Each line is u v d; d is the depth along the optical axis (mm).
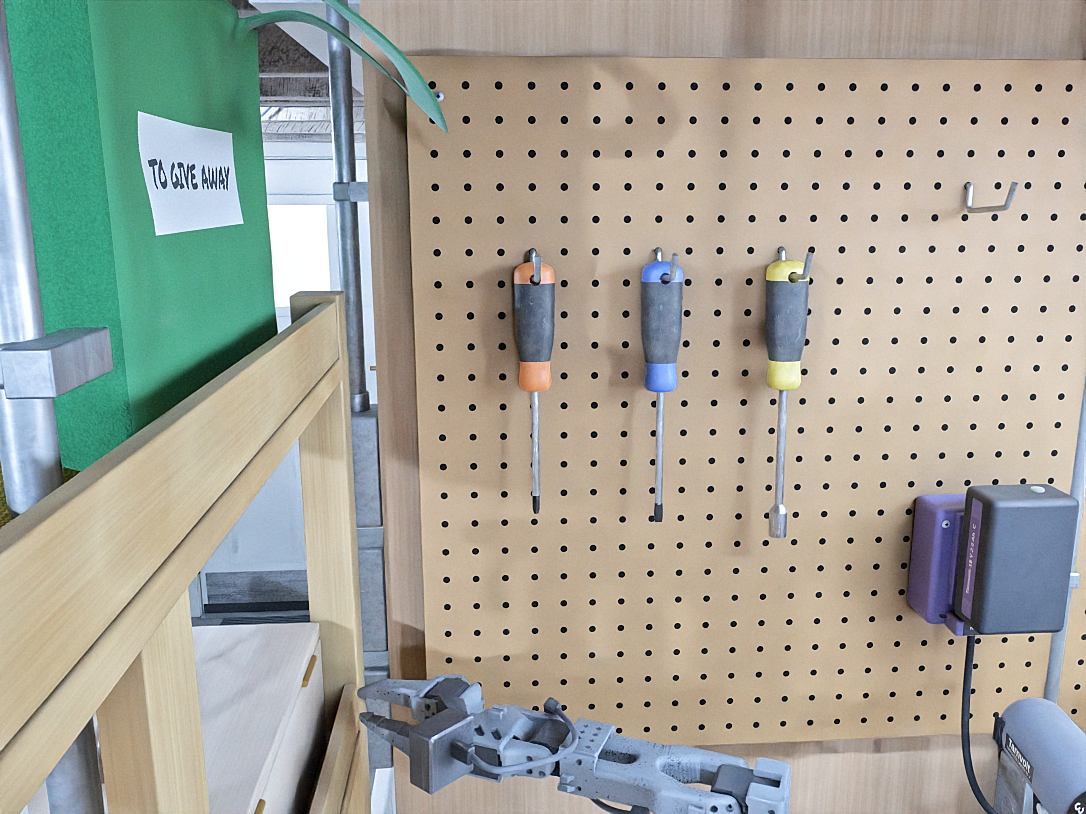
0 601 220
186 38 489
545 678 827
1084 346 792
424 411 765
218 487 400
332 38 742
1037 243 770
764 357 775
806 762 896
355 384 805
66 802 338
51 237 399
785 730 856
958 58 758
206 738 610
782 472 766
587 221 740
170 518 339
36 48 382
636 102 722
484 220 734
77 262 401
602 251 746
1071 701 870
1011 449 809
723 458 792
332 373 693
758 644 834
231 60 600
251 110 657
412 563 823
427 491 781
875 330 777
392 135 741
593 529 799
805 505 807
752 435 790
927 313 776
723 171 739
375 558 823
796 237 755
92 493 272
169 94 486
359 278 790
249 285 637
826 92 731
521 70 711
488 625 812
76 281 403
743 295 762
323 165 3171
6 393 288
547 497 789
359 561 822
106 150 398
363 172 3185
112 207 403
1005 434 805
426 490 781
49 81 384
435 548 793
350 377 804
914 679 853
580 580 808
